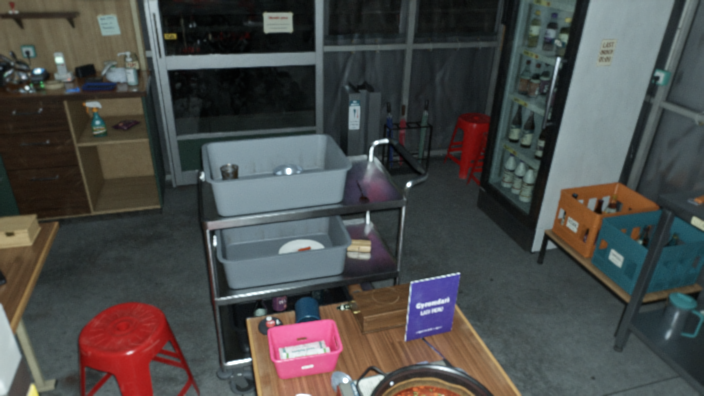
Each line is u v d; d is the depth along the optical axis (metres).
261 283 1.943
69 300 2.660
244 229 2.187
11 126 2.897
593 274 2.646
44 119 2.930
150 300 2.681
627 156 3.067
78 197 3.197
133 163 3.729
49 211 3.185
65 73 3.118
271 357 1.254
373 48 3.870
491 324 2.600
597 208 3.003
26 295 1.566
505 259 3.132
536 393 2.213
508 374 2.304
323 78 3.862
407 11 3.855
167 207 3.576
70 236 3.205
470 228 3.453
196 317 2.575
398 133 4.318
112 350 1.748
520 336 2.528
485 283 2.907
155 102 3.642
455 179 4.145
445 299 1.397
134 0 3.212
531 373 2.314
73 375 2.219
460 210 3.676
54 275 2.845
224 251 2.063
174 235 3.254
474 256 3.150
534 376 2.299
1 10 3.059
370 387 1.173
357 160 2.240
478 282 2.914
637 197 2.839
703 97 2.561
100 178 3.602
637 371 2.346
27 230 1.783
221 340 1.939
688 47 2.603
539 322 2.625
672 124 2.745
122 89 3.009
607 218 2.575
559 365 2.363
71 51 3.268
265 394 1.258
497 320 2.628
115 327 1.845
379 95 3.648
